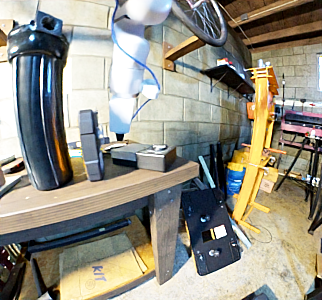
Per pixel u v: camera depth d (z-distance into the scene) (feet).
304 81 3.223
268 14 2.010
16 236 0.423
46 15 0.221
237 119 5.097
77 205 0.497
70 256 1.424
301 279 0.986
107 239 1.945
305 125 3.180
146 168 0.828
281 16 1.977
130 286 1.313
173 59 2.255
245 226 2.919
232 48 3.741
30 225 0.355
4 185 0.426
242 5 2.252
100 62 1.639
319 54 2.145
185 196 2.792
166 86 2.545
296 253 1.555
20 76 0.284
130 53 0.520
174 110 2.859
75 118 1.711
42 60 0.323
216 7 1.428
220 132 4.358
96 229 2.197
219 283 1.569
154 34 1.958
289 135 4.707
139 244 1.955
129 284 1.281
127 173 0.793
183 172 0.878
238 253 2.010
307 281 0.887
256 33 3.590
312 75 2.772
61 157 0.561
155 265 1.425
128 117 0.798
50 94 0.429
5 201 0.345
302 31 1.942
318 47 1.984
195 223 2.432
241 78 3.083
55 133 0.506
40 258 1.203
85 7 1.033
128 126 0.861
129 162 0.871
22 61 0.263
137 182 0.678
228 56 3.675
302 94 3.538
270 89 2.221
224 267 1.848
